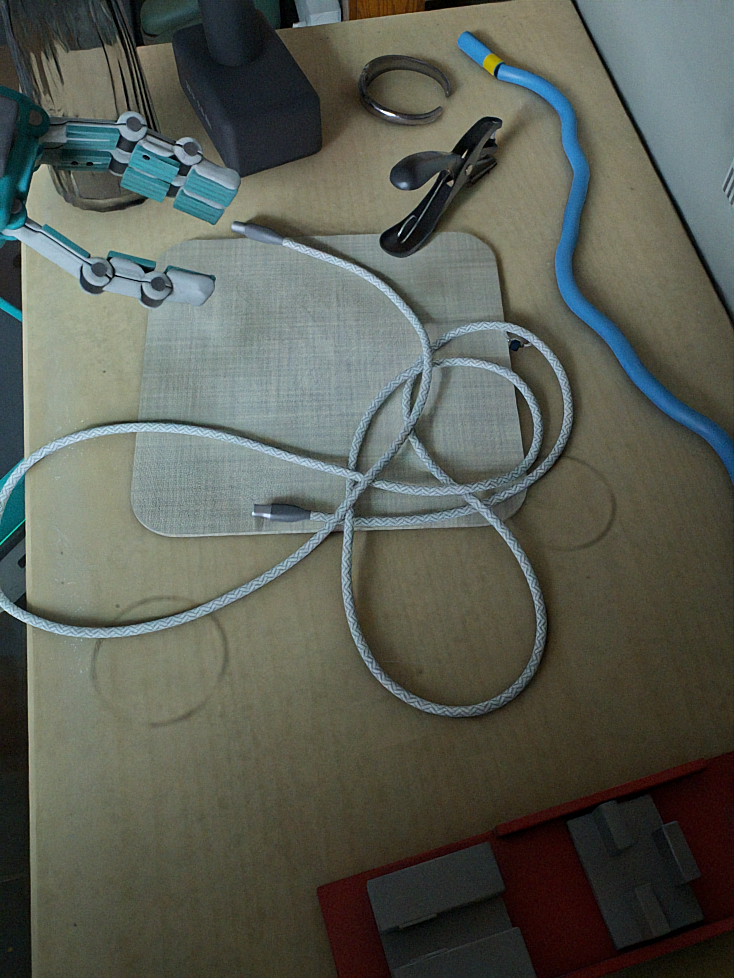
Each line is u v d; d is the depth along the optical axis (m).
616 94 0.692
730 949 0.410
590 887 0.414
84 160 0.485
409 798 0.442
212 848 0.432
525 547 0.508
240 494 0.520
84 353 0.575
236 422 0.544
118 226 0.628
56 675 0.473
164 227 0.627
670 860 0.403
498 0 2.223
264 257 0.608
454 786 0.445
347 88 0.697
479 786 0.445
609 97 0.690
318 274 0.601
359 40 0.725
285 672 0.473
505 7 0.744
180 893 0.422
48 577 0.500
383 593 0.495
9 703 1.383
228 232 0.625
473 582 0.497
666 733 0.457
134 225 0.628
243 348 0.571
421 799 0.442
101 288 0.472
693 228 0.624
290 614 0.489
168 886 0.424
